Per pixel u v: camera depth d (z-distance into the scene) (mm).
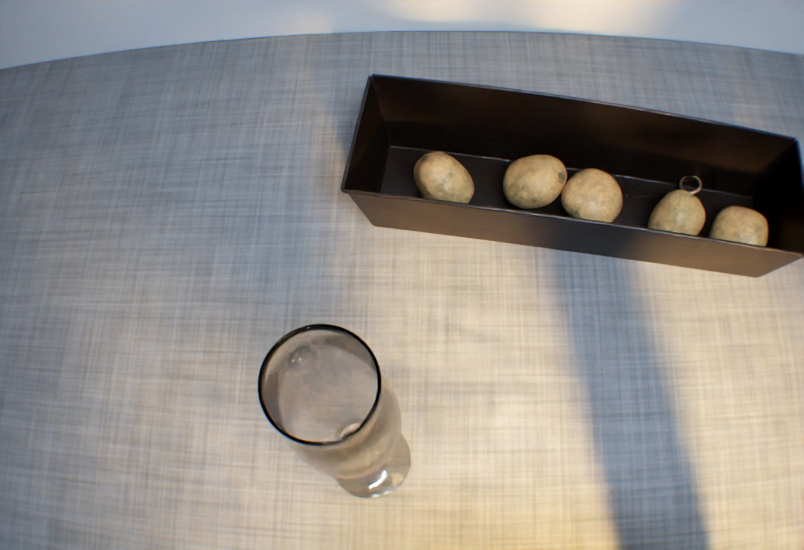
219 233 554
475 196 558
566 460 471
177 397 499
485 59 617
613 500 457
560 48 621
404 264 537
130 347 517
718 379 488
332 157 579
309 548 452
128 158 590
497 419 485
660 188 555
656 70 608
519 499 461
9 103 631
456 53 621
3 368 512
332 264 539
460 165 523
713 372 491
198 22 616
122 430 490
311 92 609
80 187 581
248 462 478
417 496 465
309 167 576
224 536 456
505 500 462
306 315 523
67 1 571
